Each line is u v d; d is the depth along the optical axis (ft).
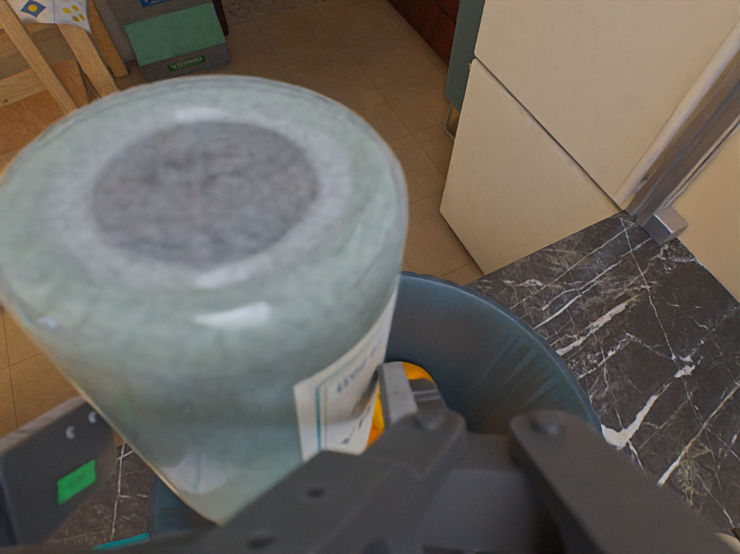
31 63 3.353
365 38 7.491
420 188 5.947
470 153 4.406
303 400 0.290
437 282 0.999
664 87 2.375
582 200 3.278
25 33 3.165
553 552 0.224
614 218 2.376
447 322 1.128
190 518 0.898
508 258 4.542
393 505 0.177
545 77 3.123
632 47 2.448
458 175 4.794
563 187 3.406
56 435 0.324
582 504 0.169
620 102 2.661
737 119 1.733
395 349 1.352
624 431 1.844
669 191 2.111
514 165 3.848
